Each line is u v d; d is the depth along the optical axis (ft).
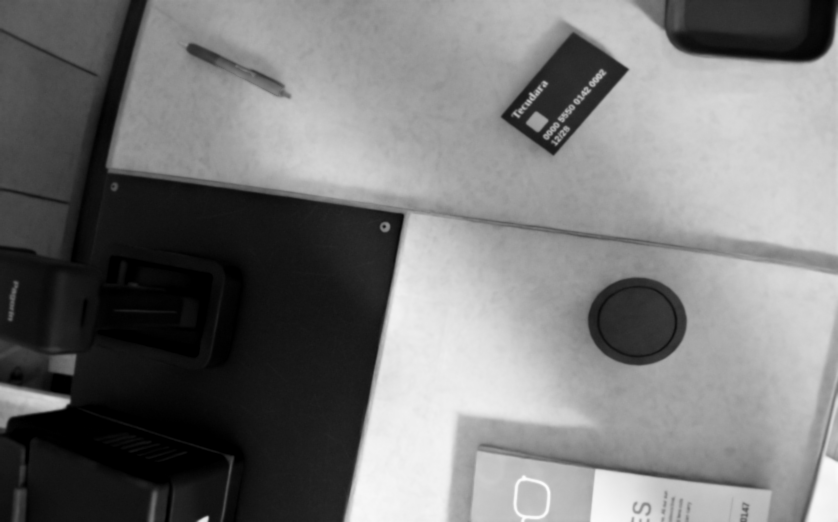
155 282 1.740
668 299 1.379
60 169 5.141
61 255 5.582
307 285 1.652
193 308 1.645
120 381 1.816
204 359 1.621
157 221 1.790
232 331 1.712
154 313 1.524
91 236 5.642
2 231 4.679
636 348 1.394
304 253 1.657
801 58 1.288
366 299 1.604
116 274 1.756
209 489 1.535
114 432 1.619
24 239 4.919
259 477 1.679
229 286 1.639
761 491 1.302
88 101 5.259
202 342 1.624
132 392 1.802
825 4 1.272
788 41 1.310
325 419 1.629
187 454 1.565
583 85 1.447
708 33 1.361
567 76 1.457
